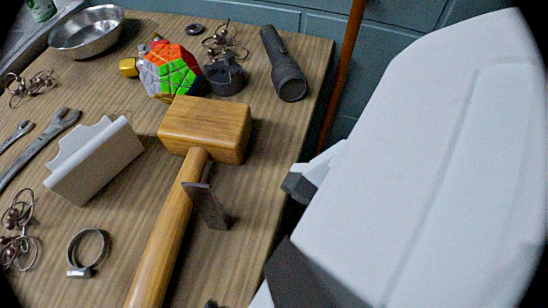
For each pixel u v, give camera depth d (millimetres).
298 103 358
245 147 300
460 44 66
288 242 73
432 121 59
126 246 248
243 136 280
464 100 55
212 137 267
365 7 358
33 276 225
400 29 400
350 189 68
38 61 431
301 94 353
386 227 51
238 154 277
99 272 233
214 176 294
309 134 694
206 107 288
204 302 222
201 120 278
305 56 418
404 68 83
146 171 297
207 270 237
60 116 342
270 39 393
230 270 238
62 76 400
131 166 301
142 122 339
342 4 398
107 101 363
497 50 53
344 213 64
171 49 316
